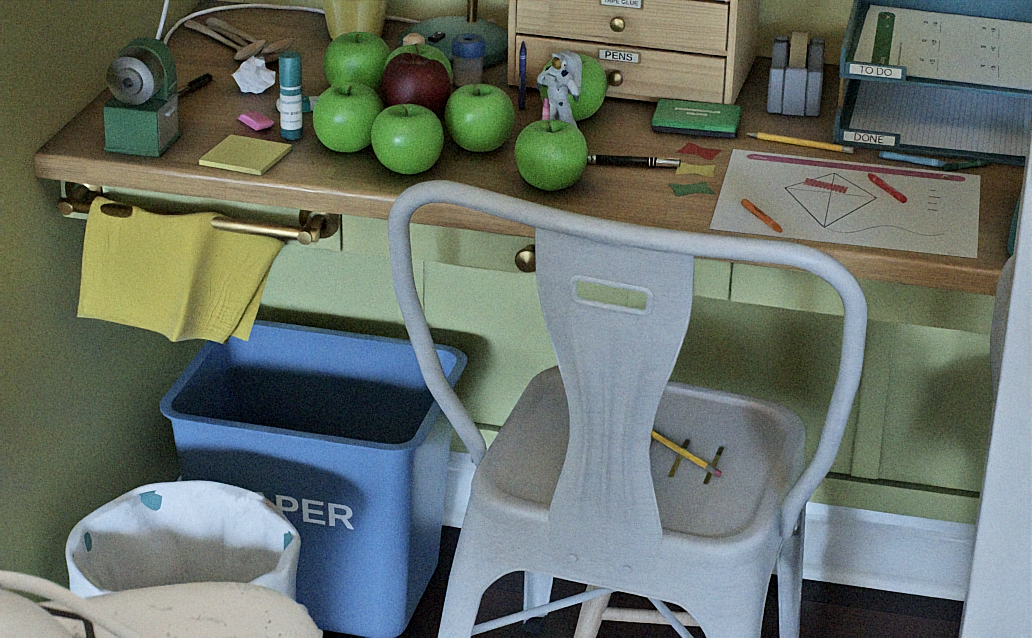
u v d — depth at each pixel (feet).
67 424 8.695
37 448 8.431
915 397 9.647
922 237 7.547
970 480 9.764
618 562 7.796
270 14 9.387
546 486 8.009
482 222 7.723
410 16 9.349
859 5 8.657
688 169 8.013
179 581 8.902
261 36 9.149
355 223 8.097
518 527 7.892
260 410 10.126
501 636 9.665
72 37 8.255
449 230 8.016
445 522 10.440
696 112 8.360
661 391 7.367
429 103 8.106
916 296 7.686
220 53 8.969
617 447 7.536
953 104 8.584
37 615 2.260
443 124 8.342
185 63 8.865
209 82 8.685
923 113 8.492
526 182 7.885
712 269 7.832
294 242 8.196
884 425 9.746
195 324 8.170
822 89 8.743
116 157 8.023
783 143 8.248
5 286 7.965
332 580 9.500
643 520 7.688
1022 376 6.017
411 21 9.302
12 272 8.009
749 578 7.773
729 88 8.440
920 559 9.955
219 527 8.862
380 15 9.054
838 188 7.886
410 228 8.051
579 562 7.846
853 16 8.376
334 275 10.082
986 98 8.651
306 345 9.937
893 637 9.694
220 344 9.847
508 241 7.978
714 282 7.853
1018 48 8.374
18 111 7.877
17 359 8.149
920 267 7.397
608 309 7.182
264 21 9.309
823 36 8.946
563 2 8.445
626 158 8.020
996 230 7.614
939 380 9.582
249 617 2.560
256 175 7.898
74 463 8.813
